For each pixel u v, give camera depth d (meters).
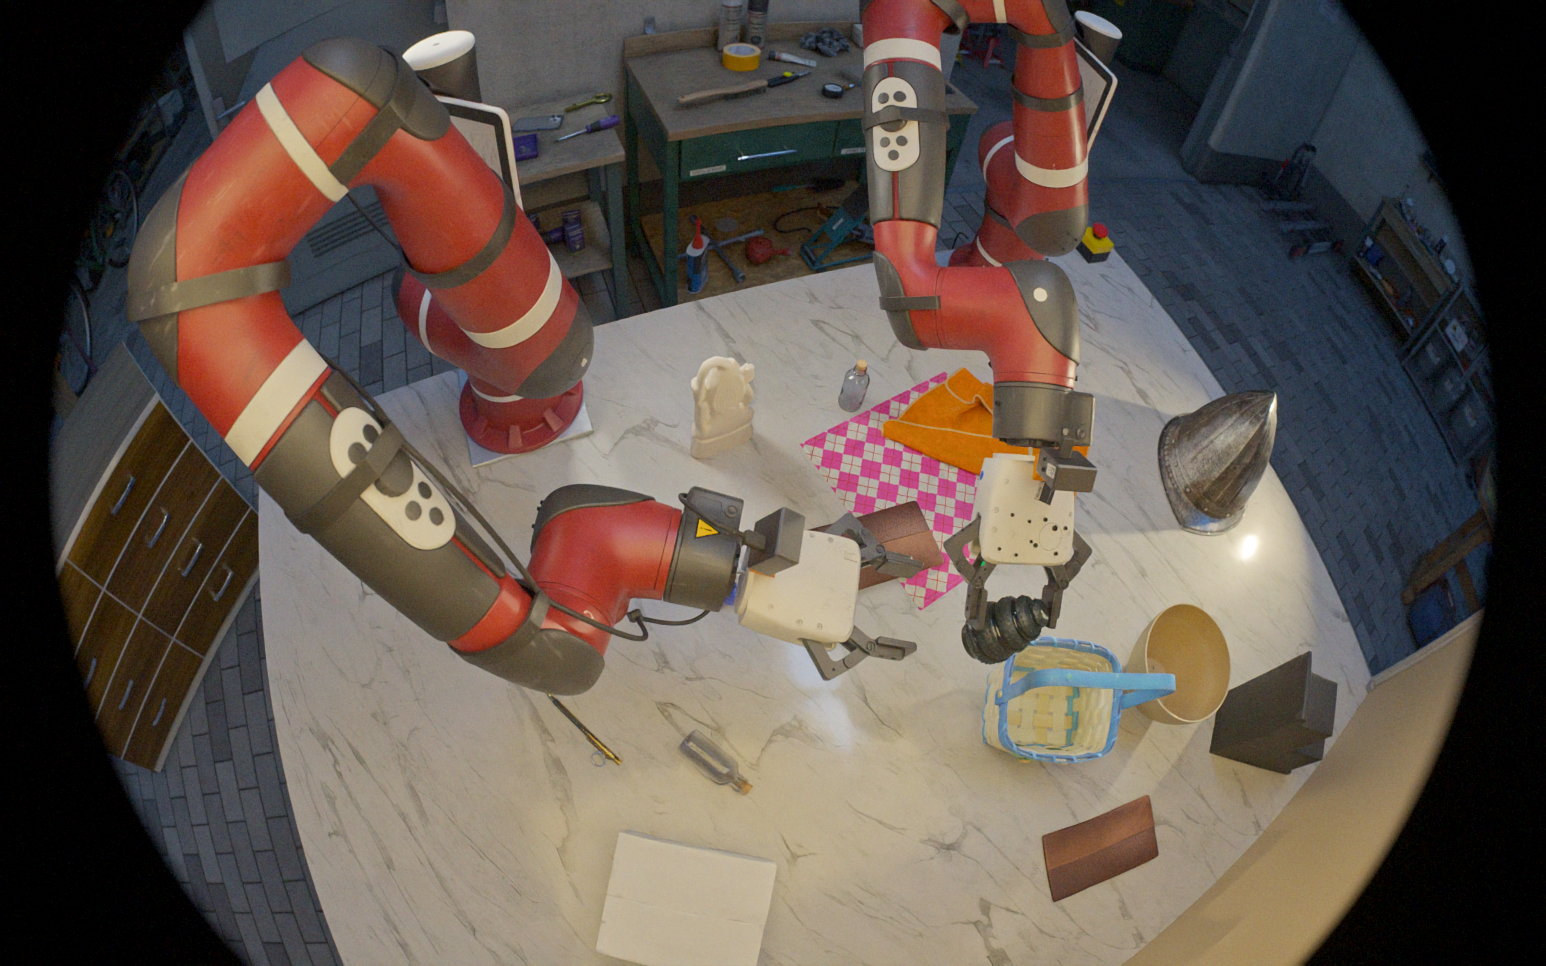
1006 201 0.927
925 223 0.650
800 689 0.849
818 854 0.734
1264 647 0.923
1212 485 1.000
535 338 0.573
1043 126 0.715
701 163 1.663
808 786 0.781
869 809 0.770
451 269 0.441
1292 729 0.656
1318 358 2.804
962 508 1.012
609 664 0.839
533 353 0.592
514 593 0.435
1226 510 1.019
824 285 1.232
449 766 0.733
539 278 0.528
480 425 0.969
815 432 1.059
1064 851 0.734
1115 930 0.672
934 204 0.647
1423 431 2.723
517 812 0.717
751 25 1.757
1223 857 0.722
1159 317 1.328
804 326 1.172
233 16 1.085
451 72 0.518
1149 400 1.185
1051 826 0.764
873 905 0.700
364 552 0.357
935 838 0.753
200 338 0.263
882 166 0.639
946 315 0.633
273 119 0.244
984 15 0.603
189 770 1.244
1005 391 0.610
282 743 0.691
